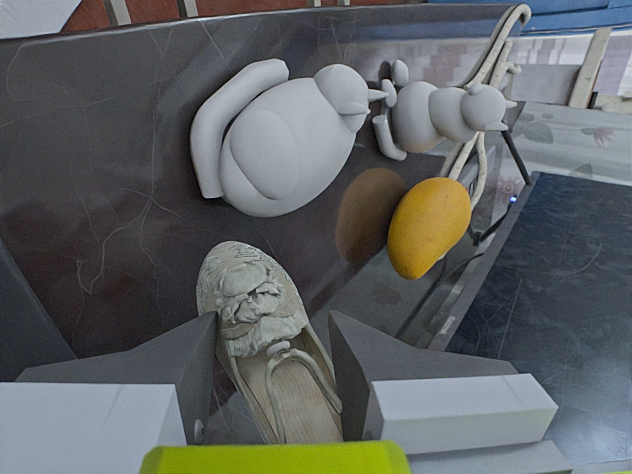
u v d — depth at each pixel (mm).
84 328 145
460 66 384
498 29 459
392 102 265
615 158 775
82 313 143
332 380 134
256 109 146
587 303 354
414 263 322
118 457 58
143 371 81
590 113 863
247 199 158
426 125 263
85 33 112
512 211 519
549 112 904
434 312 592
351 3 1258
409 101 263
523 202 539
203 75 151
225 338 131
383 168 309
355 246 310
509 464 71
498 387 77
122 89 127
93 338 150
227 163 150
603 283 375
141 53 128
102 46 116
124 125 132
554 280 388
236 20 154
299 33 186
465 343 333
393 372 85
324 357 131
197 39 143
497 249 446
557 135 844
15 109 103
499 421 72
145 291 164
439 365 88
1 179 106
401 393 75
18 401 67
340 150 181
